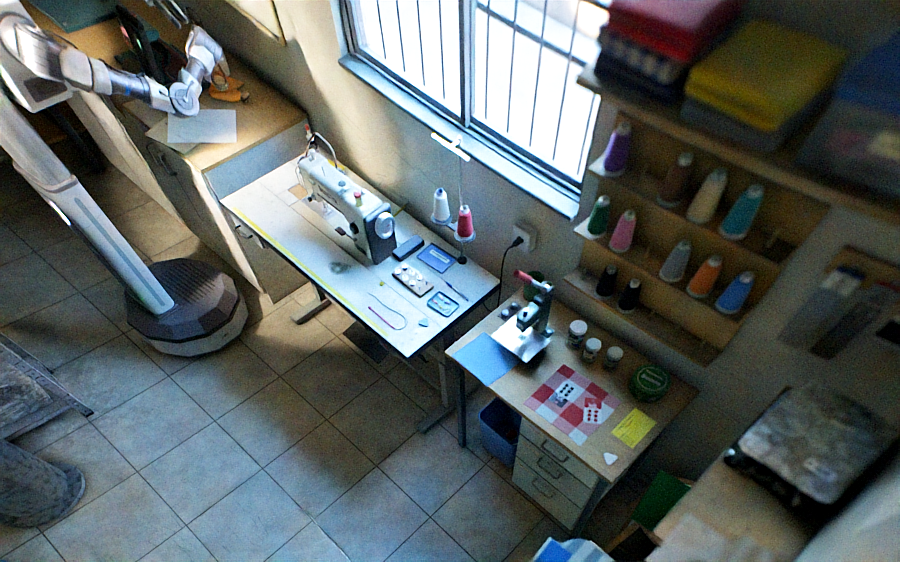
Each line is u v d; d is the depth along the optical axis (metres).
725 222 1.401
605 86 1.241
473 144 1.988
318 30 2.231
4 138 2.094
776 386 1.713
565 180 1.868
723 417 1.950
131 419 2.815
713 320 1.691
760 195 1.337
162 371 2.957
